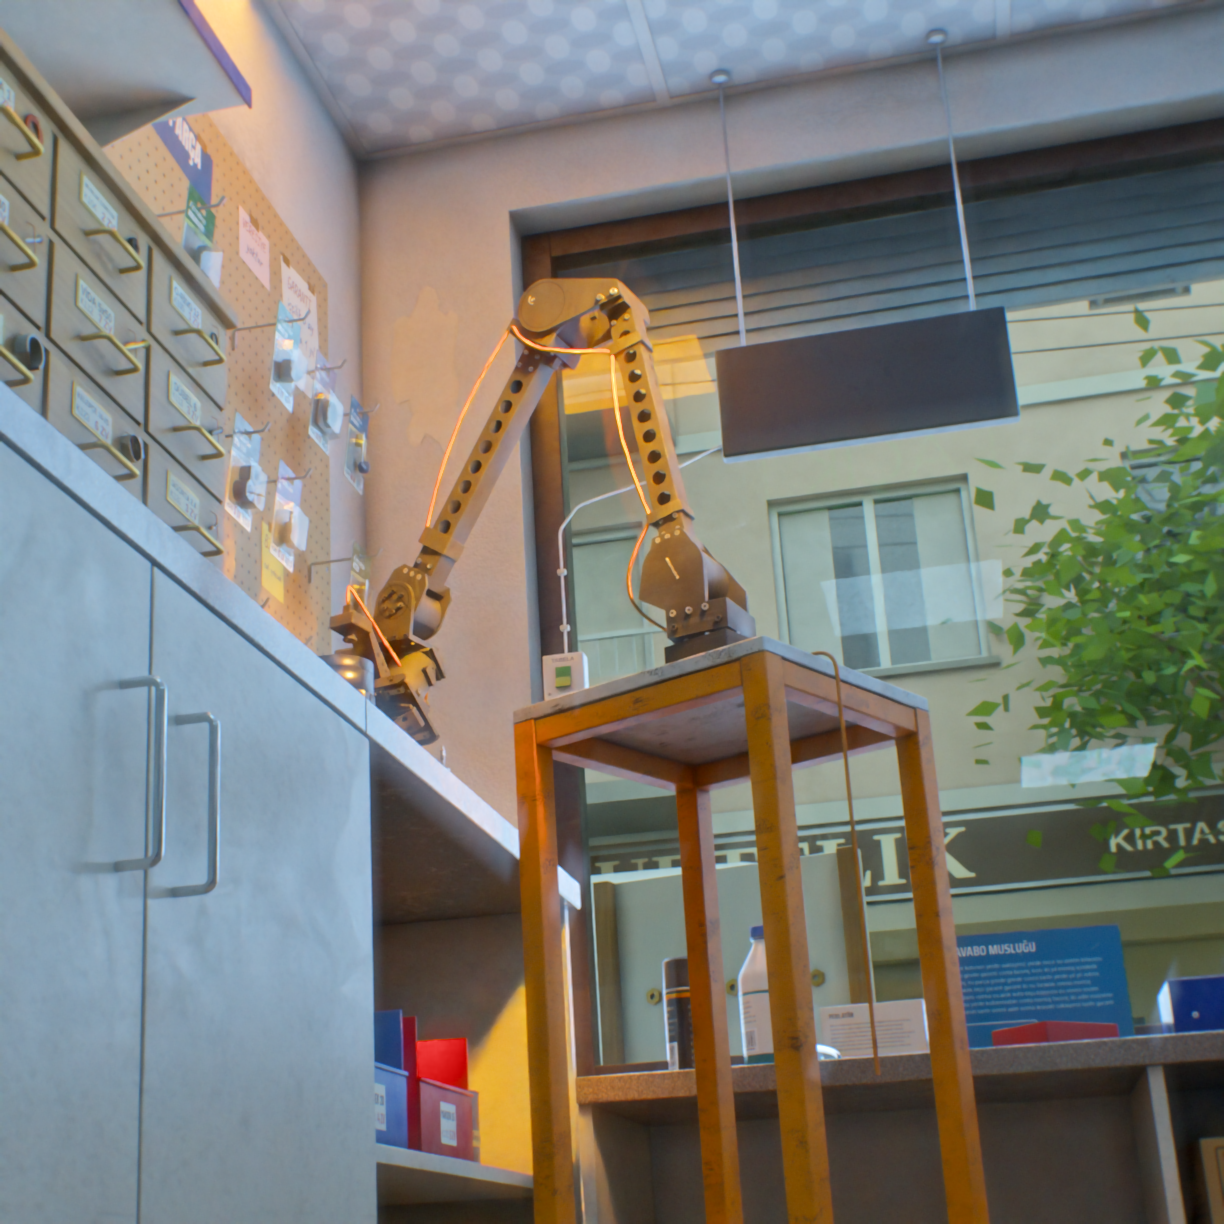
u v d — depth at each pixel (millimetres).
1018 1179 2735
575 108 3423
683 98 3404
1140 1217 2681
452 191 3480
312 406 2777
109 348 1725
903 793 2019
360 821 1808
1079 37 3269
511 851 2389
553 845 1979
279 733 1620
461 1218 2650
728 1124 2092
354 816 1792
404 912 2724
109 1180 1217
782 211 3408
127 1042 1266
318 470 3020
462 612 3218
